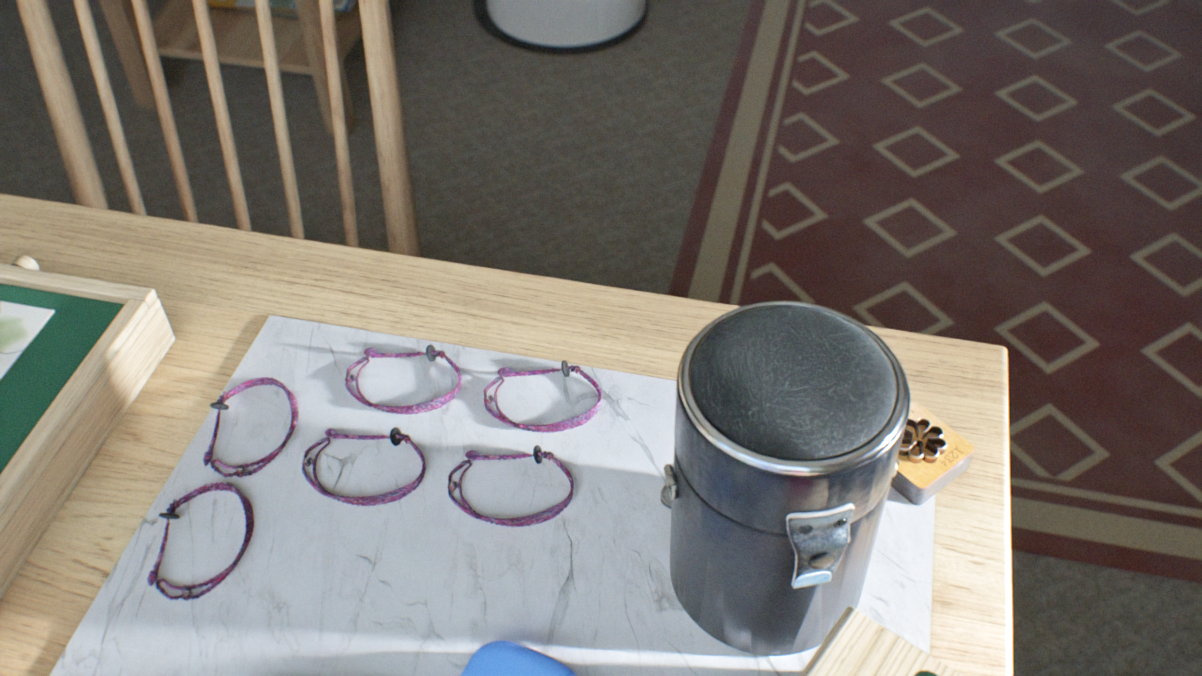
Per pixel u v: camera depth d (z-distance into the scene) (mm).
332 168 2136
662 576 669
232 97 2297
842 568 583
